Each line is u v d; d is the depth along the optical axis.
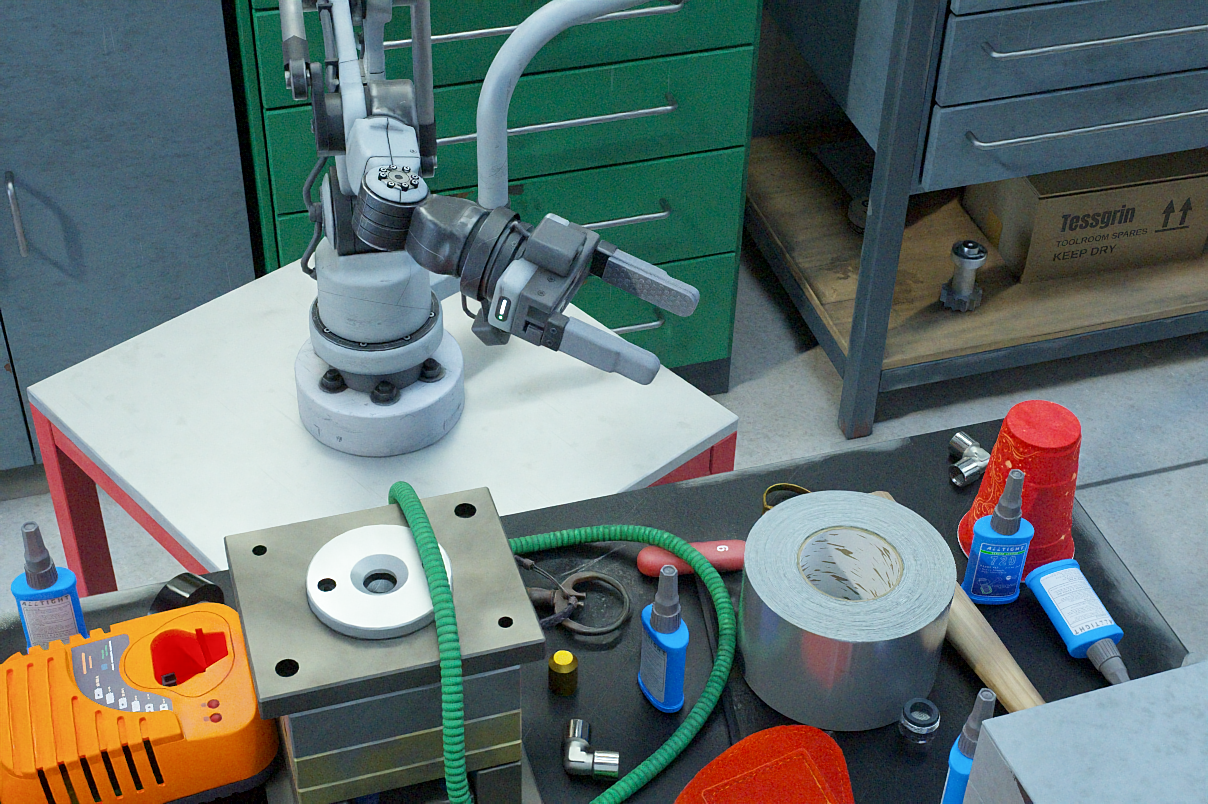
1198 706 0.941
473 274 1.073
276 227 2.322
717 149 2.447
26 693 1.060
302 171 2.269
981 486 1.242
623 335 2.598
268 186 2.292
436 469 1.529
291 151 2.247
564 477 1.525
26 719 1.046
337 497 1.500
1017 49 2.299
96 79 2.168
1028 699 1.129
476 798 1.053
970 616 1.181
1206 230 2.781
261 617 0.983
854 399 2.632
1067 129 2.408
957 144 2.368
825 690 1.117
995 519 1.182
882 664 1.101
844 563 1.178
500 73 1.524
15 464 2.487
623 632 1.199
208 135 2.258
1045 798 0.894
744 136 2.439
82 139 2.211
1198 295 2.740
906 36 2.255
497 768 1.034
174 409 1.580
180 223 2.327
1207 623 2.420
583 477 1.526
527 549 1.243
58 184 2.240
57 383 1.603
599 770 1.096
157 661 1.104
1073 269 2.760
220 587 1.221
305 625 0.980
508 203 1.609
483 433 1.565
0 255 2.277
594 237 1.103
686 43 2.319
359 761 0.994
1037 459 1.187
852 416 2.653
